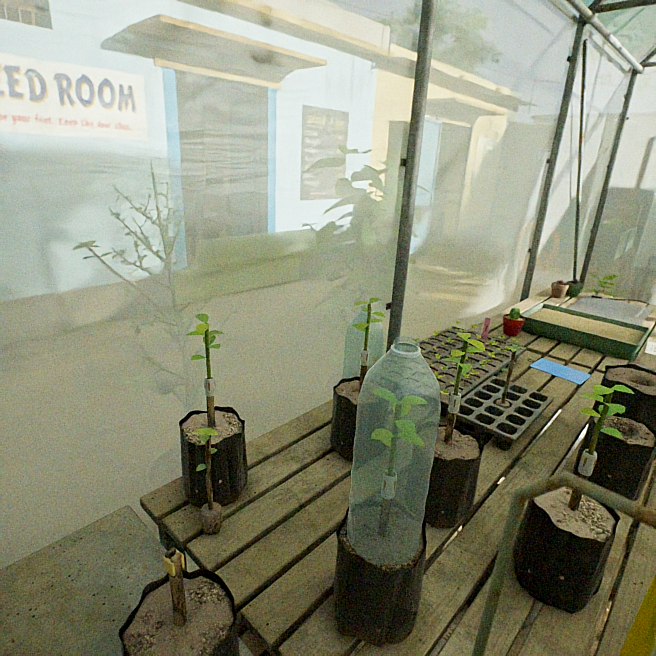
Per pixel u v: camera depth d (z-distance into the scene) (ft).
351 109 3.517
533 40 5.554
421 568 1.801
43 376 2.359
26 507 2.484
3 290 2.118
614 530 2.032
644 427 2.789
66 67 2.056
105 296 2.486
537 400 3.684
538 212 7.371
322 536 2.468
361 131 3.674
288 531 2.468
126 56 2.226
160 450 3.061
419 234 4.805
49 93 2.037
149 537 2.383
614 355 5.061
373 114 3.728
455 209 5.225
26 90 1.972
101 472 2.772
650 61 9.139
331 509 2.641
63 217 2.221
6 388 2.243
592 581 1.991
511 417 3.468
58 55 2.021
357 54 3.404
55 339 2.353
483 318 6.847
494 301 6.999
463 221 5.460
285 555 2.316
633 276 10.215
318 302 3.850
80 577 2.136
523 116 5.945
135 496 3.013
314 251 3.635
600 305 6.982
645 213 9.785
